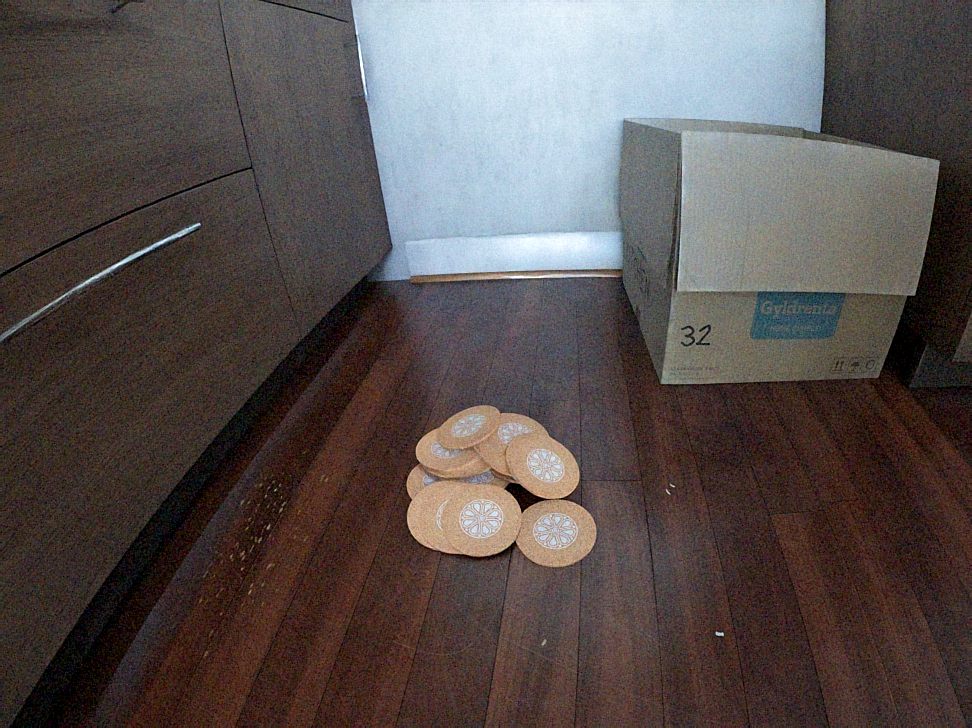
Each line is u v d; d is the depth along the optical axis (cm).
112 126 35.9
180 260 49.5
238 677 36.5
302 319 79.5
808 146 48.2
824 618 34.7
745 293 61.9
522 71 92.8
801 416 61.4
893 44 50.8
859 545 40.6
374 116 103.7
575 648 38.4
